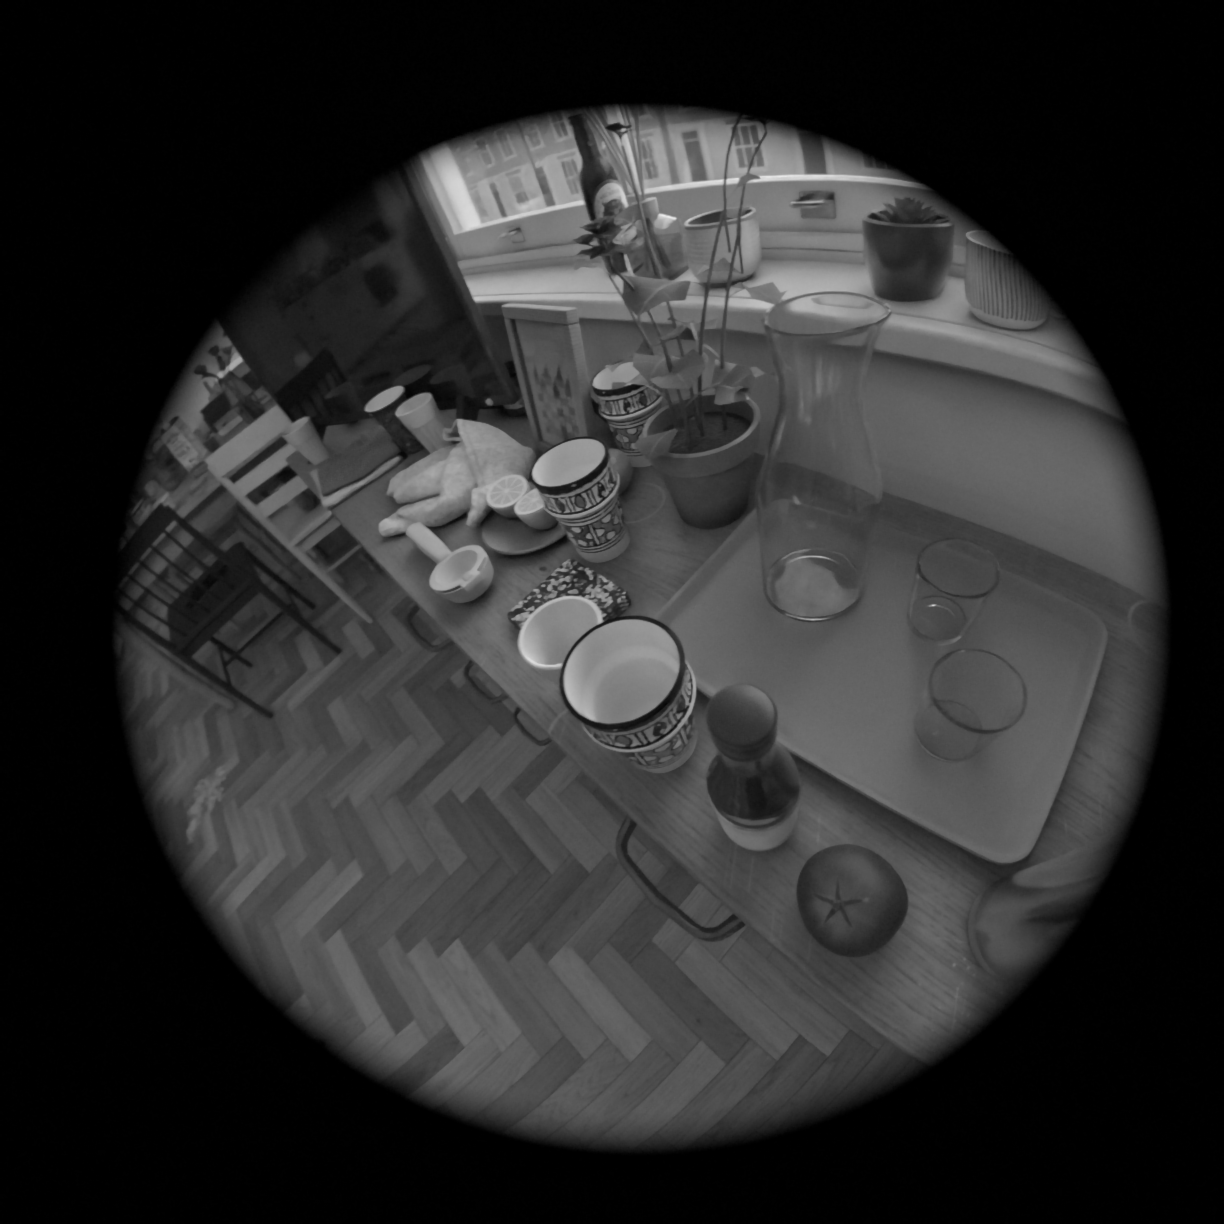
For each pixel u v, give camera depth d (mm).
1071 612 339
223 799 1505
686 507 496
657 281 322
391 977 1028
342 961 1074
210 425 1906
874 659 373
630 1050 844
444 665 1607
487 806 1251
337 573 2057
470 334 643
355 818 1328
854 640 388
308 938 1129
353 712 1588
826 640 395
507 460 648
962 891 266
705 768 360
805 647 396
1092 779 277
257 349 825
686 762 367
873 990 249
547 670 337
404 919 1112
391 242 547
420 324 656
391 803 1329
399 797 1337
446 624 535
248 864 1315
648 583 492
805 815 322
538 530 583
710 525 510
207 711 1829
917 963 251
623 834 406
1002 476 398
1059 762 278
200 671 1446
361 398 851
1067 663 325
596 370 717
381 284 613
